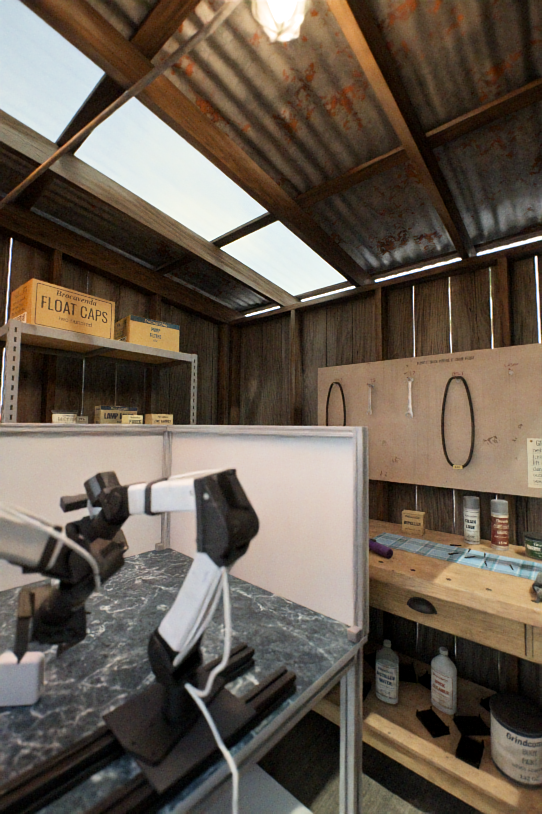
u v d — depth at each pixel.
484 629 1.108
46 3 0.833
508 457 1.552
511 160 1.332
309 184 1.559
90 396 2.059
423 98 1.145
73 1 0.882
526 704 1.190
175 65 1.086
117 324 1.920
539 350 1.498
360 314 2.172
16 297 1.554
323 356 2.330
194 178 1.568
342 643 0.910
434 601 1.208
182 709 0.596
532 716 1.139
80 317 1.596
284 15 0.598
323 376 2.198
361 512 0.954
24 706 0.686
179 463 1.591
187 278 2.526
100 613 1.041
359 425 2.024
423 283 1.934
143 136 1.371
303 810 1.032
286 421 2.501
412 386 1.841
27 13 0.965
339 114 1.213
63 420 1.569
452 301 1.833
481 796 1.092
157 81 1.070
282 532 1.172
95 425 1.386
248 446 1.301
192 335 2.638
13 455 1.205
